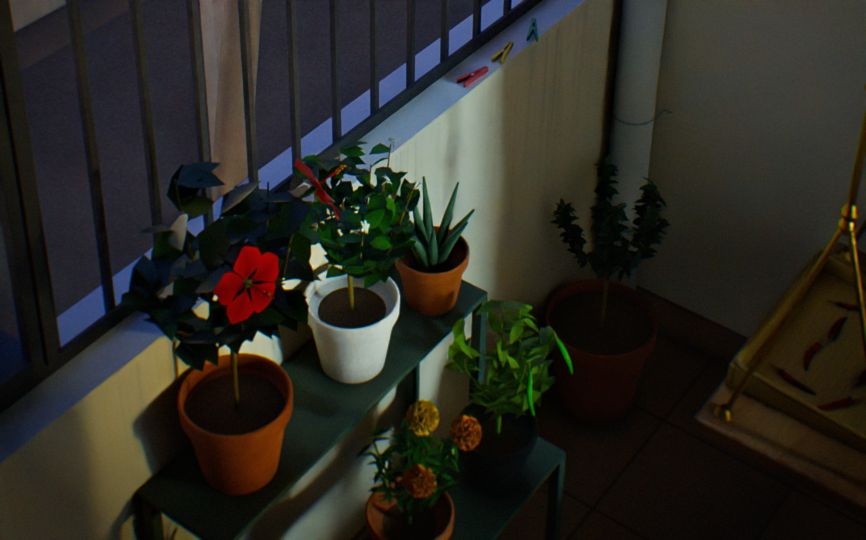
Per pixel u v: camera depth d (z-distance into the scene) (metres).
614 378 3.268
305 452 2.388
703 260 3.454
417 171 2.727
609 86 3.314
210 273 2.028
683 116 3.311
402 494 2.451
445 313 2.654
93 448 2.202
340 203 2.433
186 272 2.031
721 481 3.242
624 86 3.235
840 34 2.986
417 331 2.616
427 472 2.322
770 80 3.132
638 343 3.284
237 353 2.128
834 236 2.416
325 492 2.837
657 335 3.607
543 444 2.772
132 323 2.271
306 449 2.393
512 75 2.913
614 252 3.130
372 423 2.904
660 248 3.518
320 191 2.092
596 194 3.453
